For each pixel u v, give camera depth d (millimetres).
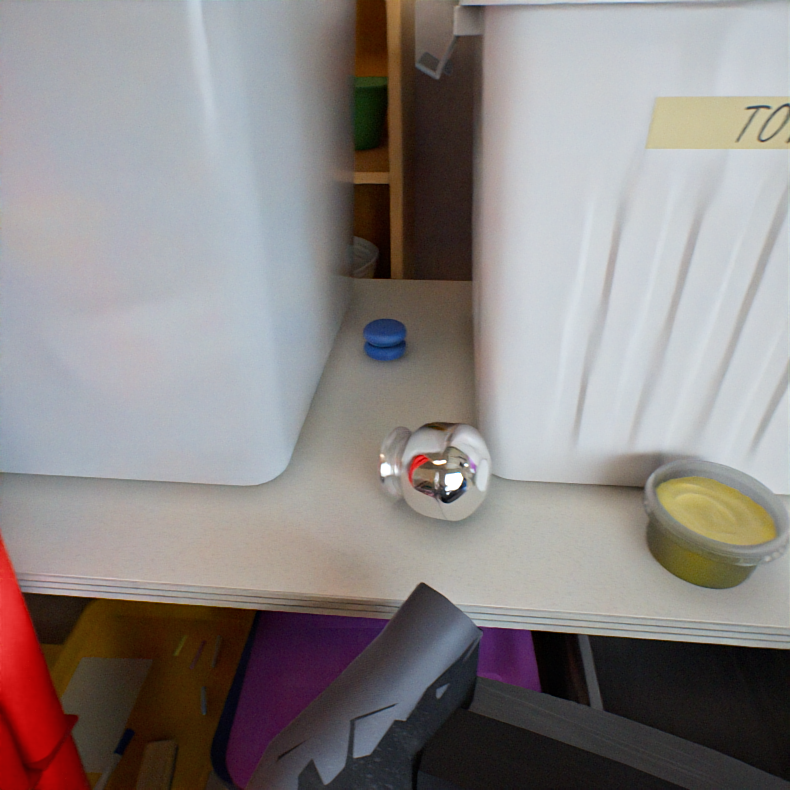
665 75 319
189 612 1239
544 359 437
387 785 317
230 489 519
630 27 307
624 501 499
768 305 394
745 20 301
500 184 370
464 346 732
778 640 404
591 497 504
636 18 305
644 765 353
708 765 354
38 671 460
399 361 703
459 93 1039
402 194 864
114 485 525
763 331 407
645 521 480
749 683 990
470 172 1113
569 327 422
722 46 309
